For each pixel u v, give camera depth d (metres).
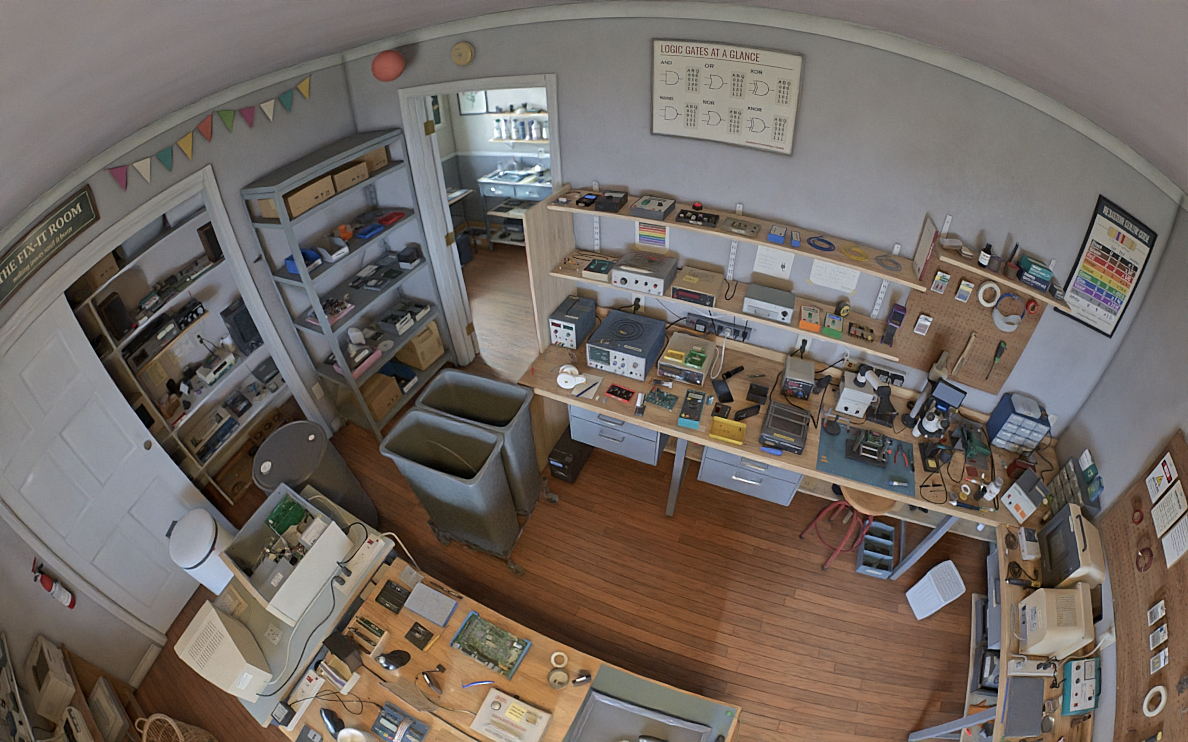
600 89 1.742
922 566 2.095
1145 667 0.460
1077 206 1.052
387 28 1.369
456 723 1.086
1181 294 0.708
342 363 2.384
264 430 2.971
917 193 1.451
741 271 2.063
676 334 2.289
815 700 1.653
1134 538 0.834
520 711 1.081
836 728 1.525
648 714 1.085
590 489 2.644
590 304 2.364
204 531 1.560
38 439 0.882
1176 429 0.715
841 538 2.307
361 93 2.175
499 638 1.299
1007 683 0.931
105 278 1.327
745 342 2.299
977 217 1.366
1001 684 0.950
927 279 1.627
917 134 1.303
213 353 2.379
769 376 2.186
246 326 2.354
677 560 2.290
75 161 0.651
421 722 1.065
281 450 1.920
